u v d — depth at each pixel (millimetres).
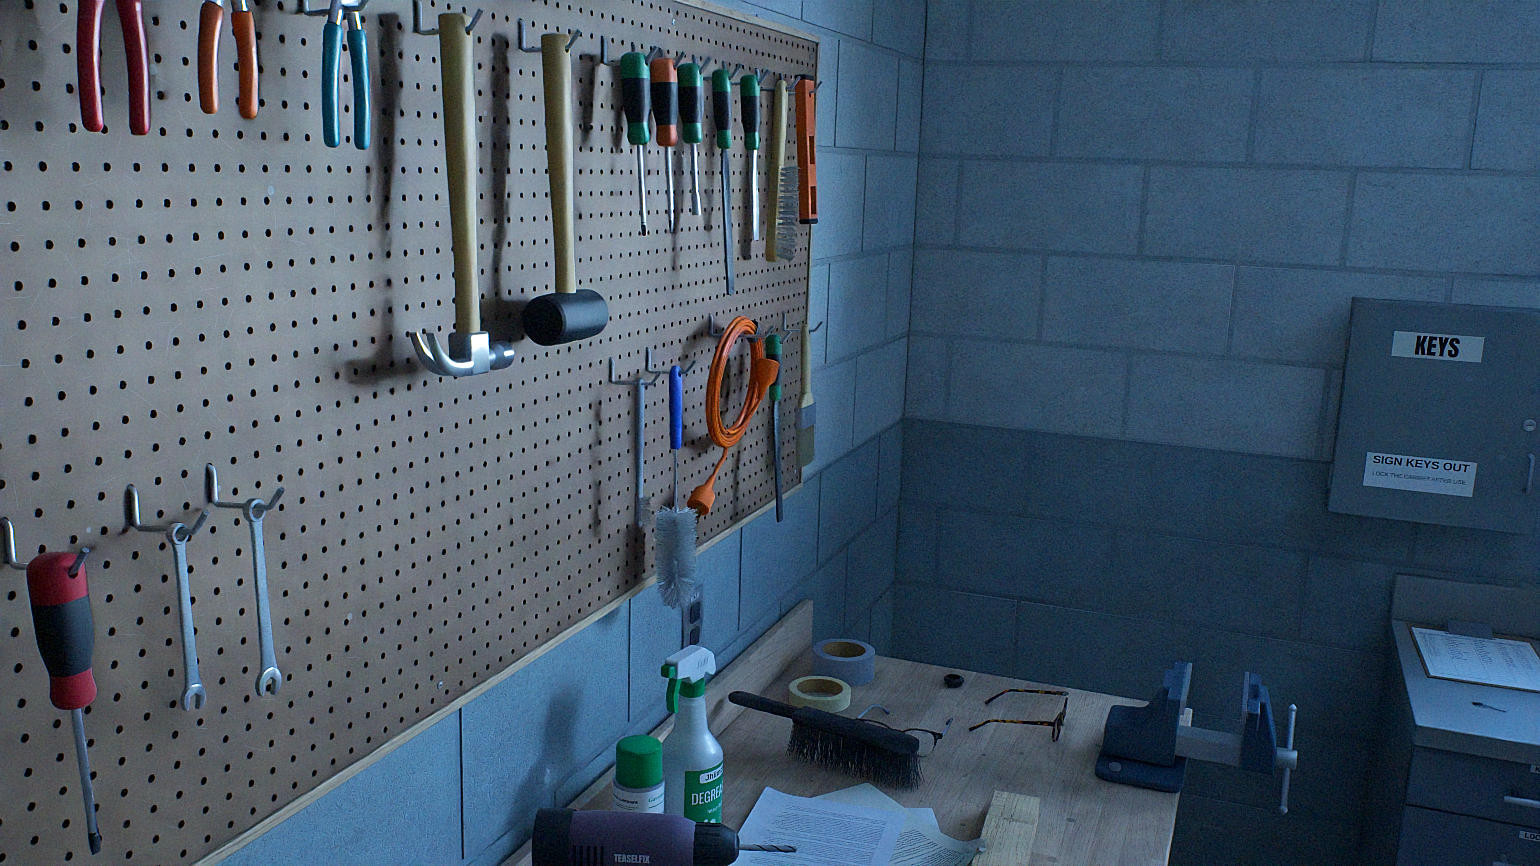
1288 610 2858
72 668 845
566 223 1369
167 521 981
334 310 1131
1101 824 1848
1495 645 2608
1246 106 2702
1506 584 2691
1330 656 2844
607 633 1748
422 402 1264
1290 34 2648
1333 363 2733
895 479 3081
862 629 2949
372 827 1304
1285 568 2844
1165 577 2942
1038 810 1833
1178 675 2024
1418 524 2731
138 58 856
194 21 955
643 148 1642
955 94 2913
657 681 1918
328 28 1025
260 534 1012
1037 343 2952
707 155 1825
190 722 1025
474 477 1363
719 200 1881
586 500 1599
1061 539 3013
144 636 972
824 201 2390
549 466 1506
